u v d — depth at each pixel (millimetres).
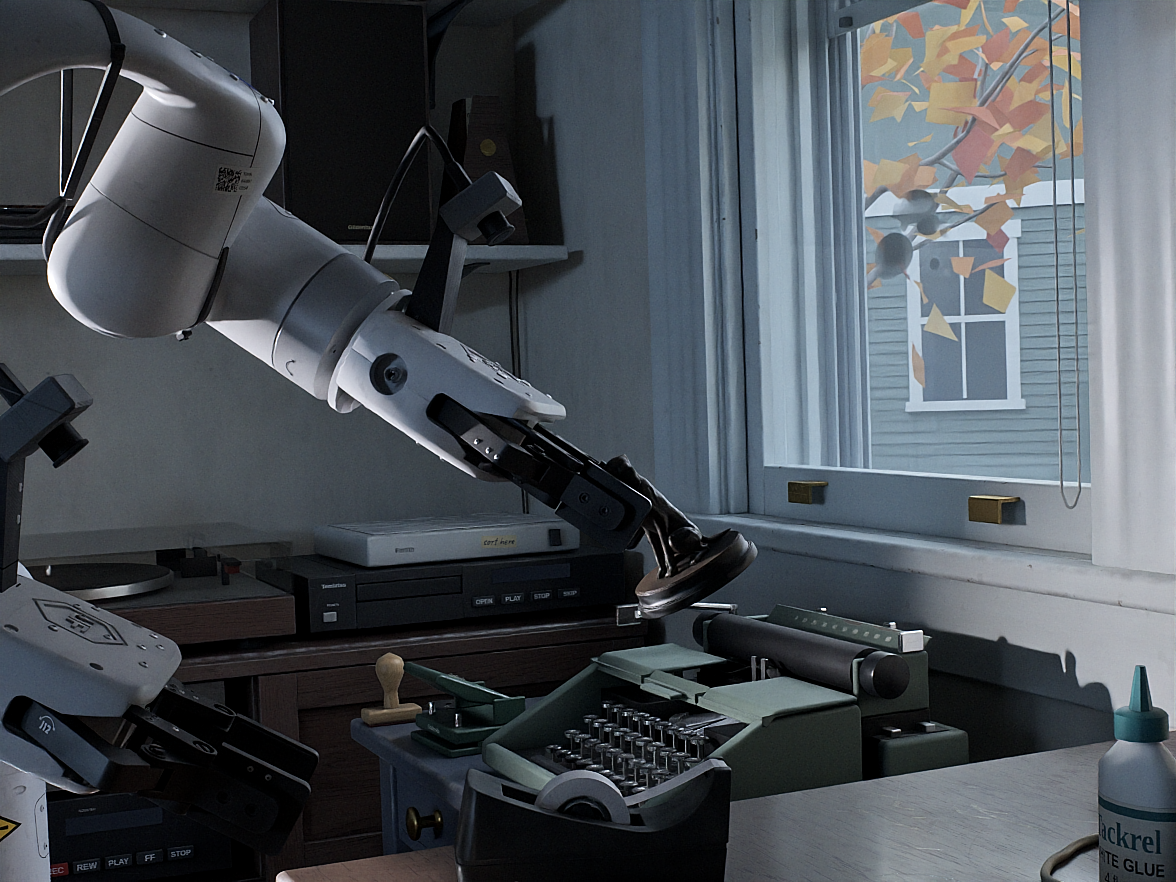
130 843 1881
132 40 730
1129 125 1295
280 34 2151
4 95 2213
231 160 775
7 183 2218
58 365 2251
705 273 1963
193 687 1905
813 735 1298
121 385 2287
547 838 895
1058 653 1402
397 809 1758
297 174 2155
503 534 2105
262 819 629
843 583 1708
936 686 1594
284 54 2154
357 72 2184
